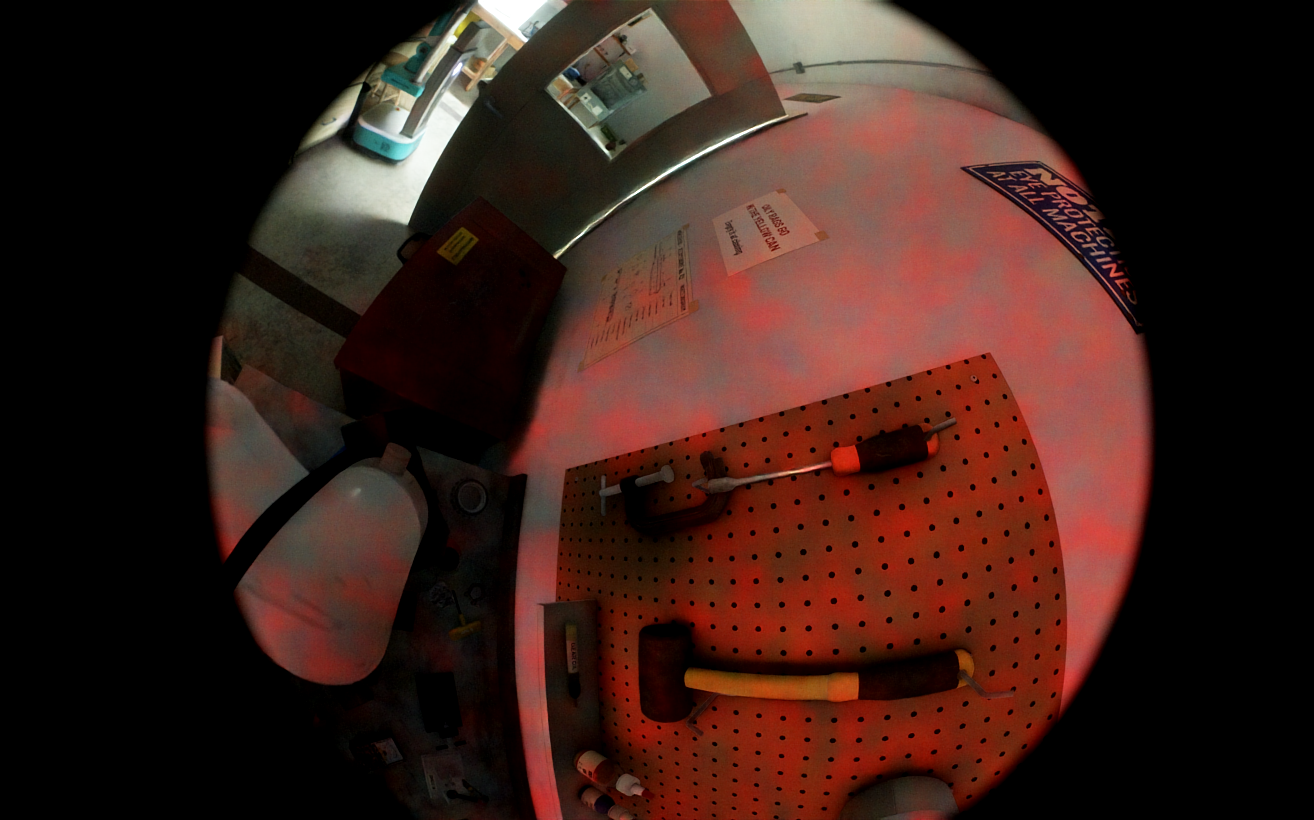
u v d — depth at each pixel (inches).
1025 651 2.84
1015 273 6.76
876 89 20.31
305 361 19.59
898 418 8.82
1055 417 4.90
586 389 23.05
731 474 12.08
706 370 16.30
